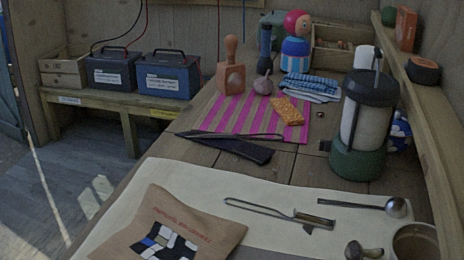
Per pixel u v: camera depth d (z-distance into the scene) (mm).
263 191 593
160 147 704
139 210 520
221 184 607
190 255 462
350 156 593
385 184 606
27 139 2205
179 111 1891
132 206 551
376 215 537
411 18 757
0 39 1803
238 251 477
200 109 848
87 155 2197
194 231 470
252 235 506
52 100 2135
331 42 1352
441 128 474
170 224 489
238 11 1939
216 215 542
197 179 618
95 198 1842
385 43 836
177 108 1870
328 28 1332
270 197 580
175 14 2048
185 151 694
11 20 1762
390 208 529
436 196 343
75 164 2105
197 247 459
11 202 1745
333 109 861
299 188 599
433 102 553
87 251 461
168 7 2035
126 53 1987
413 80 624
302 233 509
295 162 668
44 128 2275
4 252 1420
